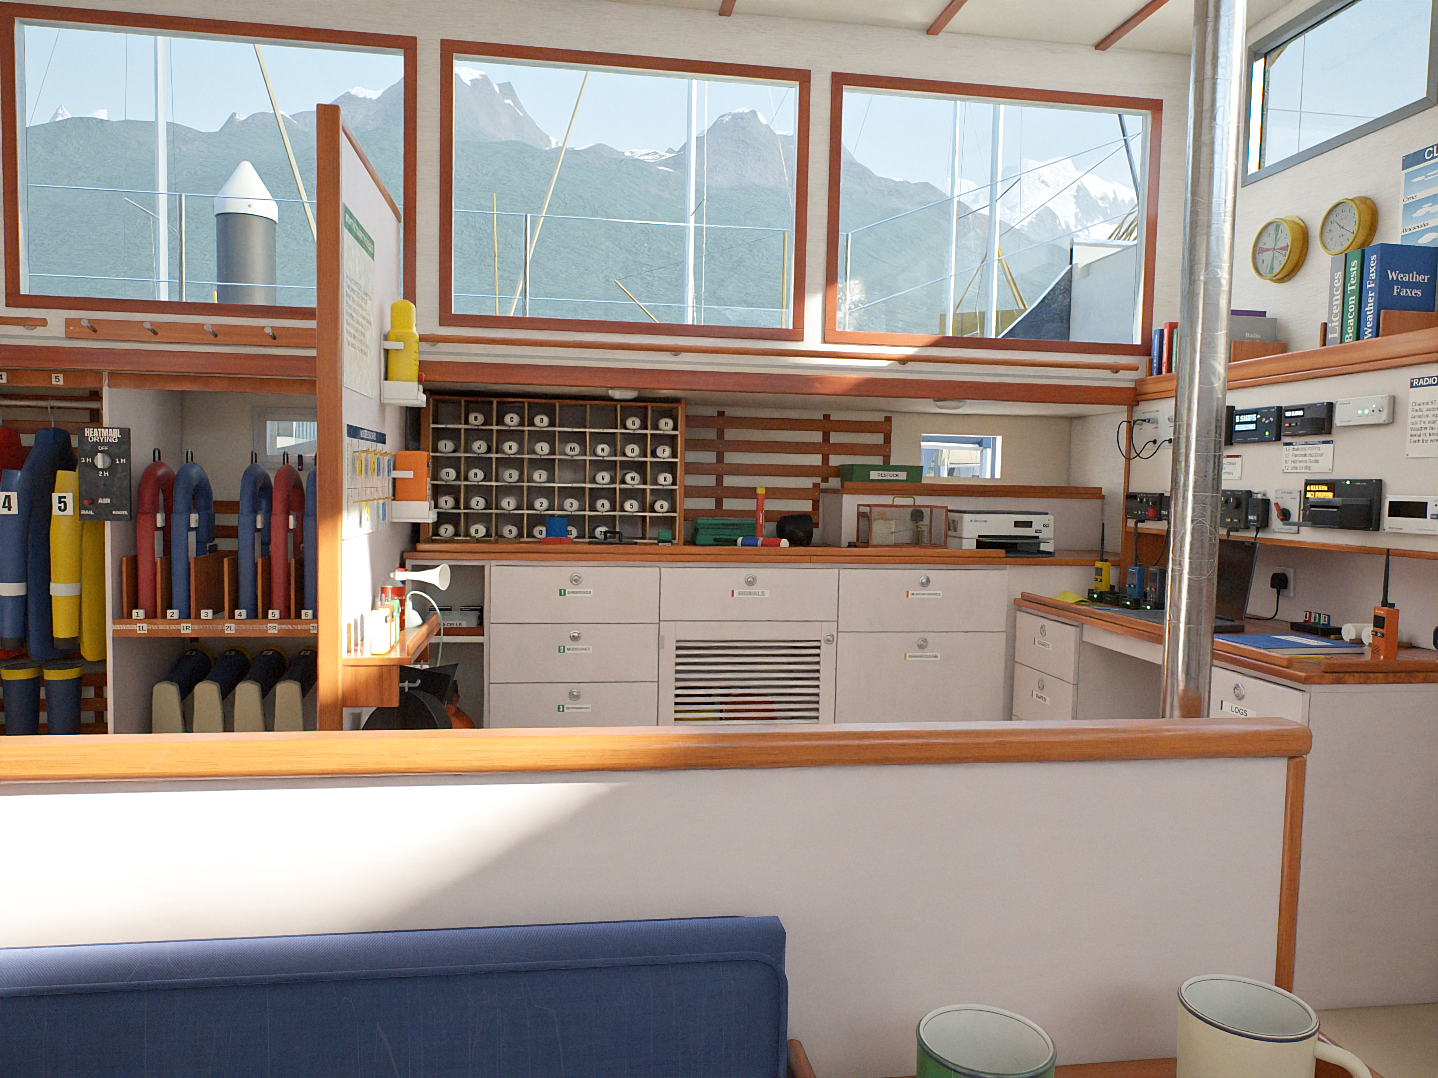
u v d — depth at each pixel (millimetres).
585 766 688
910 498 4092
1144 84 3553
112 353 3100
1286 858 782
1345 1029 2217
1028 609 3589
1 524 3332
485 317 3264
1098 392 3586
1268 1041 637
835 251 3420
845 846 732
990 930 753
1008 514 3812
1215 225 810
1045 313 4497
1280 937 787
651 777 707
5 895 649
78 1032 594
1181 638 835
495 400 3746
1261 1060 639
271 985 616
